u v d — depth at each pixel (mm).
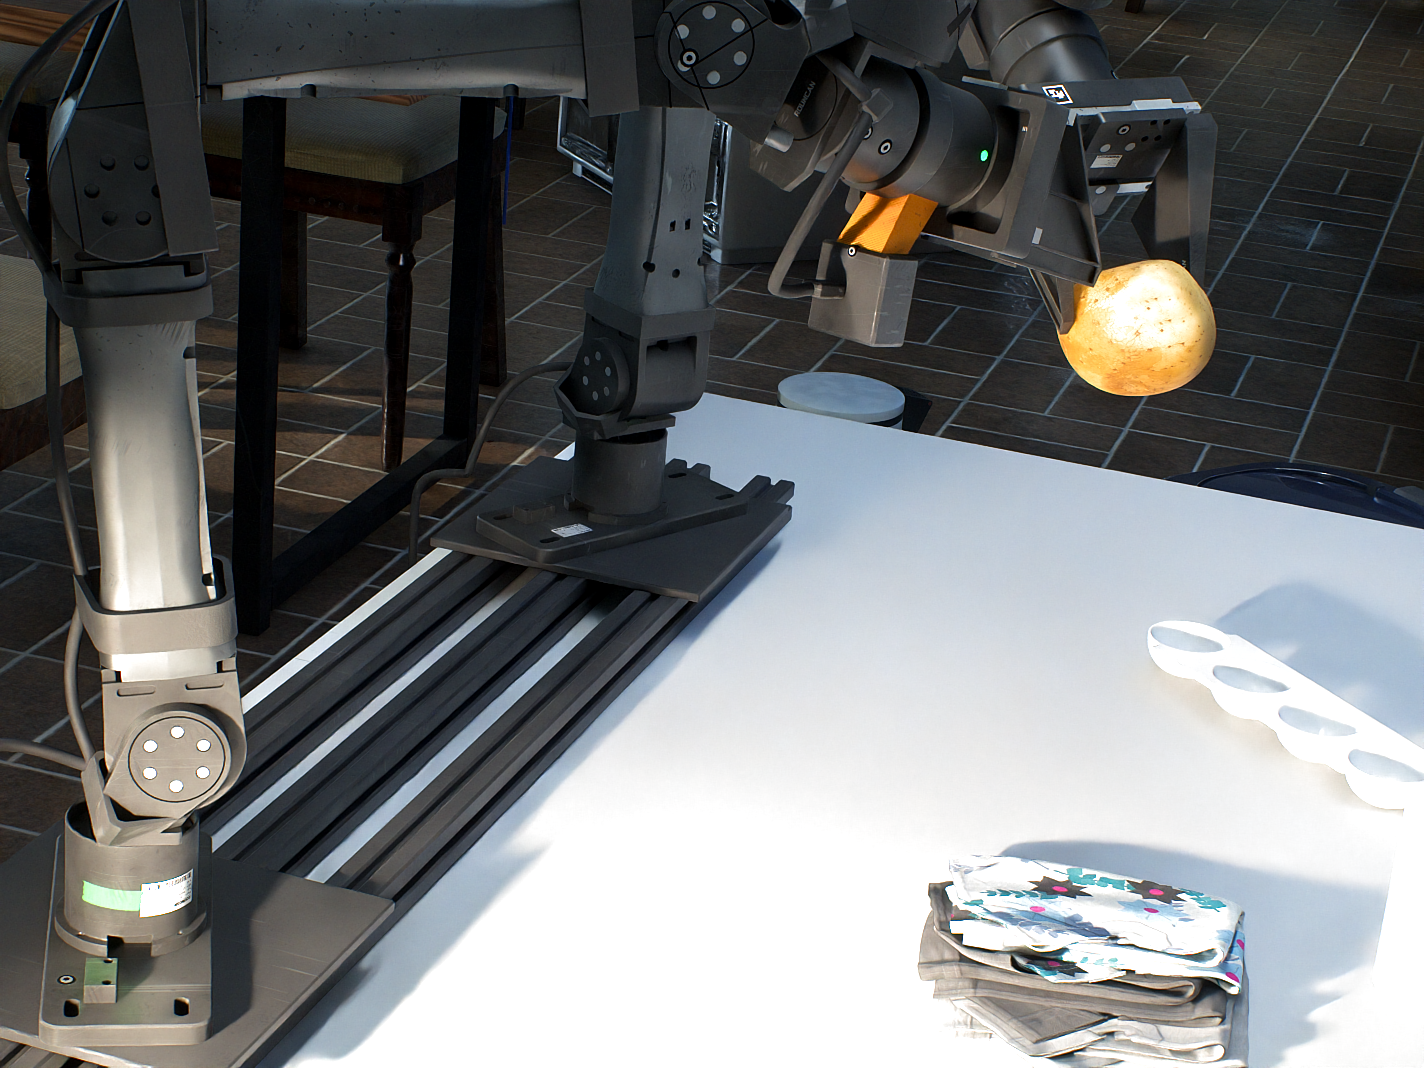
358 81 1208
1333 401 4872
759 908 1518
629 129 1803
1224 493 2196
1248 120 6920
